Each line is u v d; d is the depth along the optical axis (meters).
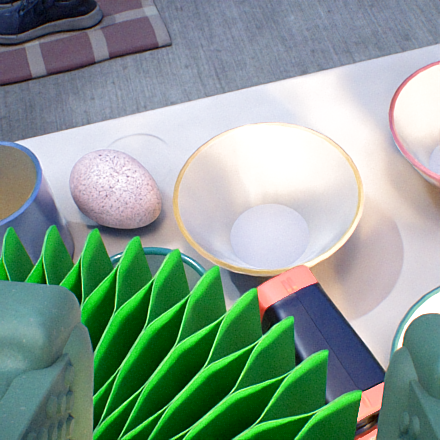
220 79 1.733
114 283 0.219
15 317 0.100
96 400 0.195
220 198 0.566
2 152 0.536
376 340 0.516
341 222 0.521
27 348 0.099
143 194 0.554
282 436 0.195
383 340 0.515
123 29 1.854
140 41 1.822
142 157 0.634
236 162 0.567
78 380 0.106
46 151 0.648
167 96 1.717
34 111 1.729
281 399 0.197
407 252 0.555
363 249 0.560
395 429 0.106
